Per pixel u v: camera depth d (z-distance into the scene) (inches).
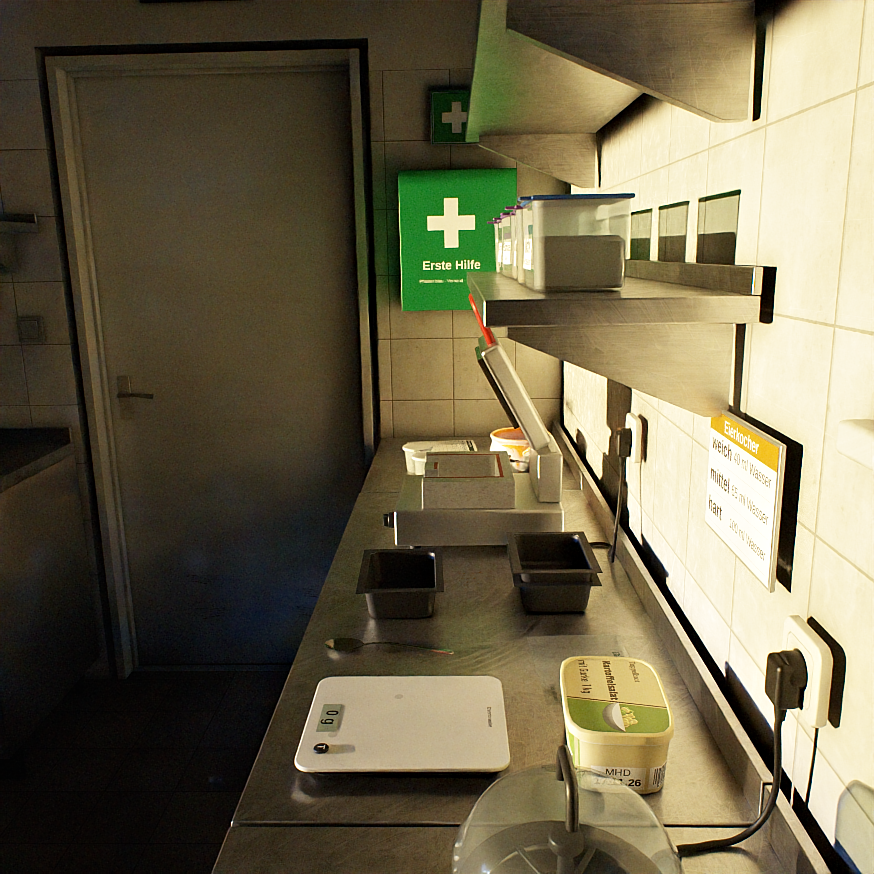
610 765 34.17
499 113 60.17
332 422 105.96
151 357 104.60
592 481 74.13
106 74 95.84
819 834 29.85
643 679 37.93
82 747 95.87
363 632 49.73
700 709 40.39
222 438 106.82
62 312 99.85
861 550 26.48
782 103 32.36
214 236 100.93
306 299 102.42
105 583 110.02
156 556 110.85
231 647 113.69
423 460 80.31
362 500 76.18
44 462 95.64
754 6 33.71
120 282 102.52
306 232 100.54
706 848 31.23
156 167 99.23
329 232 100.47
